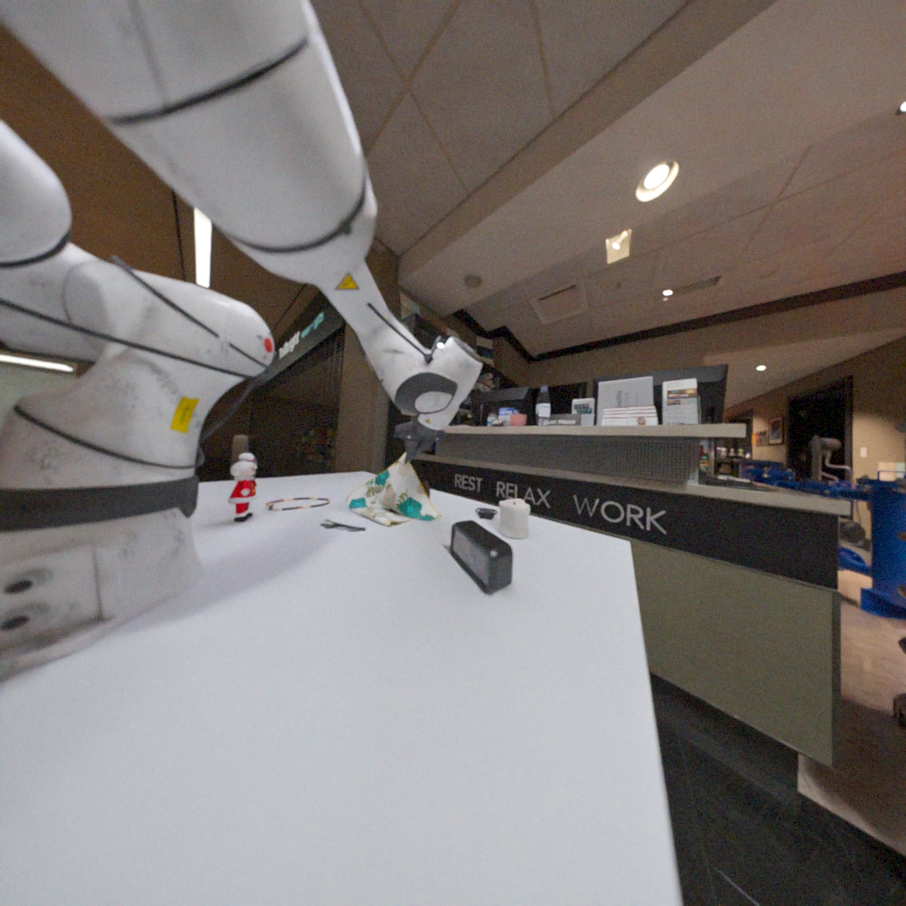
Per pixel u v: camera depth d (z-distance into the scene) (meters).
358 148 0.125
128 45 0.068
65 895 0.086
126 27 0.066
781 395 3.767
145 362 0.214
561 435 0.916
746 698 0.648
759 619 0.642
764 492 0.645
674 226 1.625
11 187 0.135
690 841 0.521
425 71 1.010
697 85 0.853
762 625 0.638
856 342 2.319
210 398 0.270
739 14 0.739
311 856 0.097
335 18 0.895
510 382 3.479
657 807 0.116
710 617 0.702
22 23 0.066
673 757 0.665
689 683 0.722
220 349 0.243
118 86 0.074
